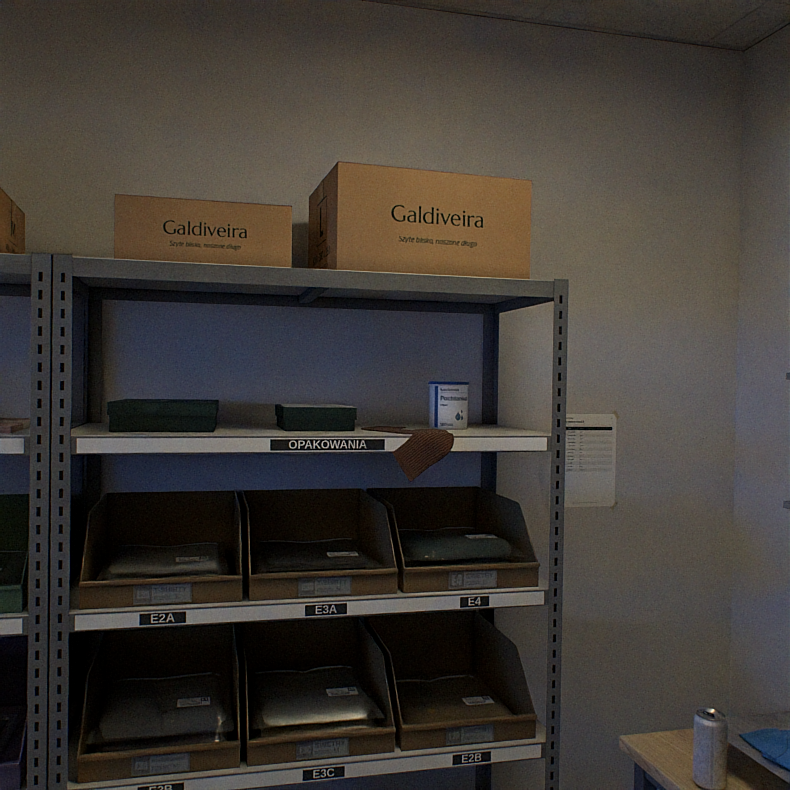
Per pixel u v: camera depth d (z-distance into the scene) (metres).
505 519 2.148
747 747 1.658
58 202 2.118
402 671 2.332
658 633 2.576
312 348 2.288
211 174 2.211
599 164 2.494
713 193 2.594
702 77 2.576
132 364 2.171
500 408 2.430
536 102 2.440
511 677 2.093
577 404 2.492
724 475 2.624
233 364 2.236
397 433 1.879
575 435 2.491
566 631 2.497
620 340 2.523
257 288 2.102
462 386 2.074
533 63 2.435
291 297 2.255
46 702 1.655
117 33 2.146
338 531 2.278
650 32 2.484
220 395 2.229
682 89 2.560
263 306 2.253
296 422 1.903
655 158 2.541
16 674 2.080
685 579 2.596
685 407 2.584
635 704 2.560
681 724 2.602
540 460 2.465
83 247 2.135
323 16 2.278
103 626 1.680
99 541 1.975
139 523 2.147
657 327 2.554
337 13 2.287
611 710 2.540
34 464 1.641
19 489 2.108
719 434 2.616
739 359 2.615
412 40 2.342
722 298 2.609
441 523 2.352
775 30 2.451
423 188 1.890
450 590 1.887
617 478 2.530
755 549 2.529
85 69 2.128
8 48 2.082
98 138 2.139
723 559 2.629
